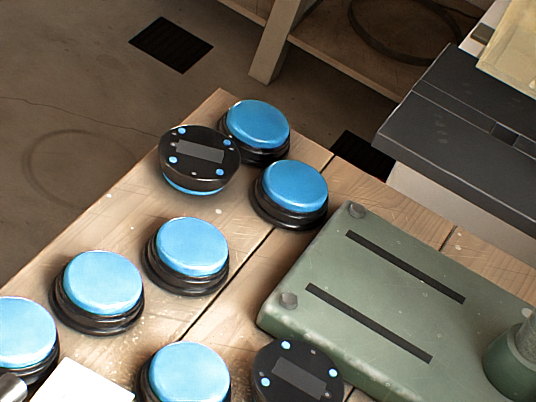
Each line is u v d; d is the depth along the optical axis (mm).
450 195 1728
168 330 1127
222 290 1188
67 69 2773
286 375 1083
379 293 1199
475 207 1720
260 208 1274
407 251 1256
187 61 2929
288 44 2911
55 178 2509
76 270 1098
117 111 2721
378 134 990
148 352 1102
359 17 2989
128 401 1032
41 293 1114
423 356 1155
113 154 2615
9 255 2323
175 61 2915
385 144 992
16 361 1012
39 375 1036
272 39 2876
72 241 1171
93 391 1029
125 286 1101
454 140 1013
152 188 1258
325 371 1103
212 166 1254
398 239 1266
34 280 1123
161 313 1140
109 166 2584
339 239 1238
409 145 989
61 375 1031
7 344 1017
